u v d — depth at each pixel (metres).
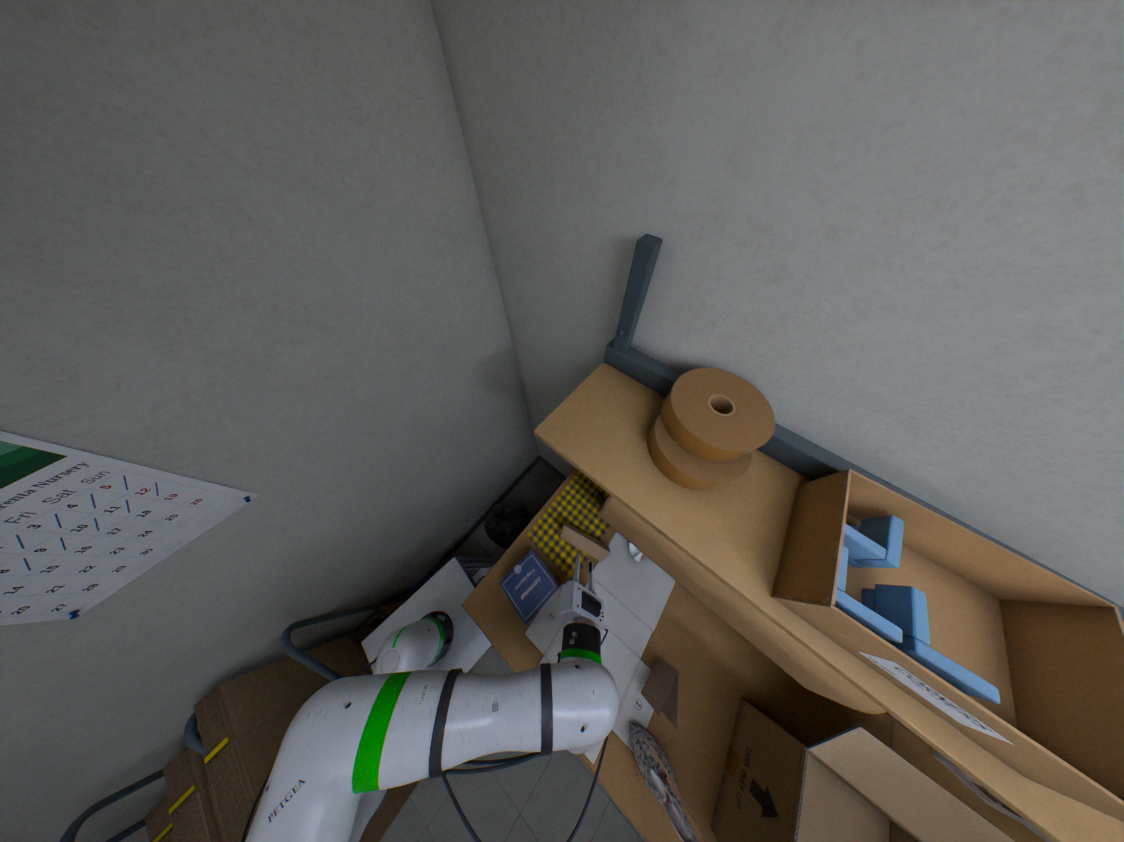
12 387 0.285
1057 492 0.280
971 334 0.250
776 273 0.320
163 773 0.711
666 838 0.568
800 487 0.406
